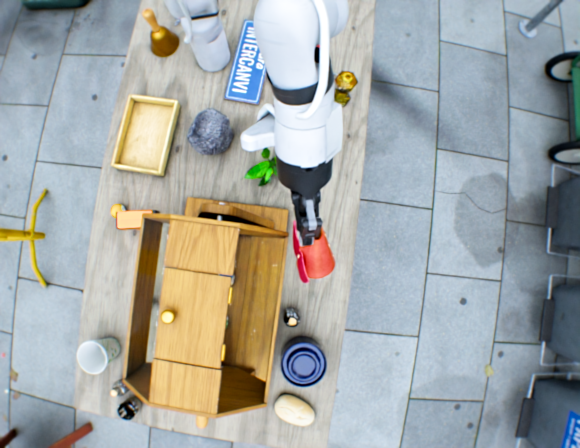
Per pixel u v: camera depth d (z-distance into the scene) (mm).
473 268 1701
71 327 1681
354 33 1009
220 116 867
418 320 1681
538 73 1793
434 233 1716
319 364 835
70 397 1649
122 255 954
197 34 812
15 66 1808
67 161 1755
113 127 986
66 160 1756
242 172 973
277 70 376
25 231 1406
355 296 1692
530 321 1675
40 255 1713
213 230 589
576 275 1693
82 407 917
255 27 348
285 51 346
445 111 1771
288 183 485
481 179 1740
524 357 1658
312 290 945
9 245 1718
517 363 1656
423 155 1751
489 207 1727
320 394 921
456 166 1745
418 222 1722
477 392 1645
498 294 1688
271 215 942
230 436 911
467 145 1755
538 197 1731
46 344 1673
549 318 1536
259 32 347
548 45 1810
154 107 985
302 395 921
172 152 979
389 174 1743
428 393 1648
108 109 1778
